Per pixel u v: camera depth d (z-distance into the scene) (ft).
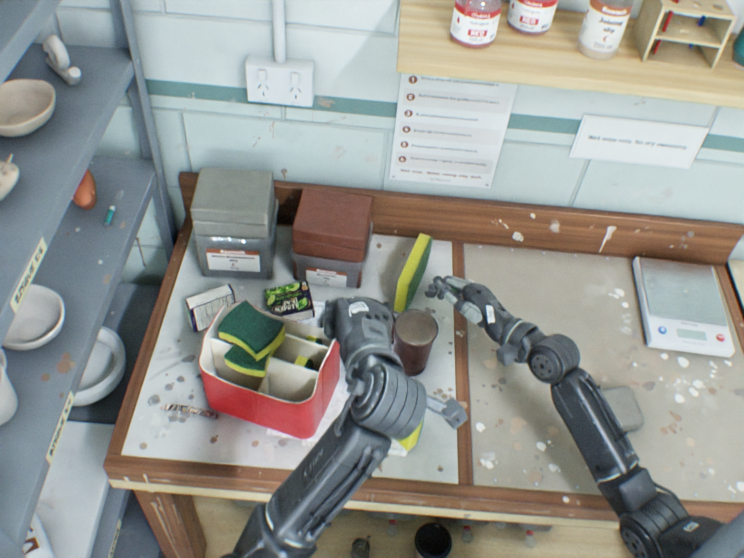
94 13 3.858
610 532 5.599
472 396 4.136
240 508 5.517
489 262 4.854
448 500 3.754
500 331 3.688
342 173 4.653
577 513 3.793
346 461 2.367
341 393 4.075
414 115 4.254
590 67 3.325
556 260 4.913
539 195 4.704
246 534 2.599
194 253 4.711
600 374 4.308
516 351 3.369
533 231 4.864
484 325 3.731
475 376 4.229
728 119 4.148
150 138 4.262
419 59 3.261
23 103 3.433
